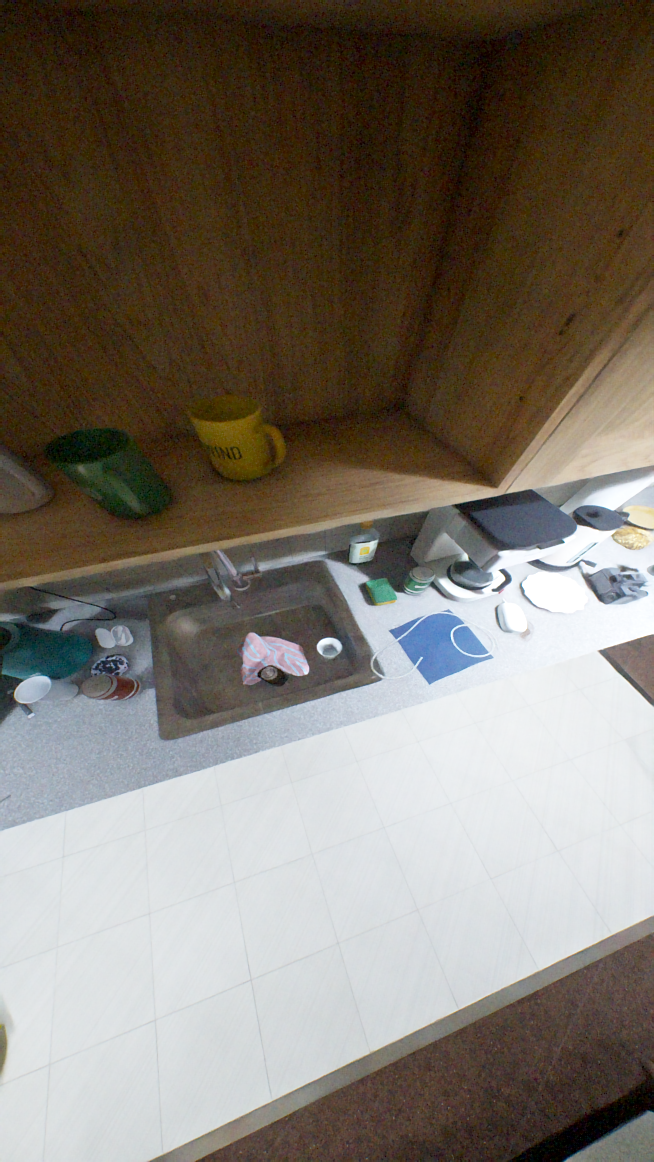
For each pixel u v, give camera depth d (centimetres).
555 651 79.4
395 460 44.0
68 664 72.1
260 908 111.2
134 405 41.4
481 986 100.9
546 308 27.4
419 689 73.6
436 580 89.0
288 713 70.3
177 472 42.2
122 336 34.5
